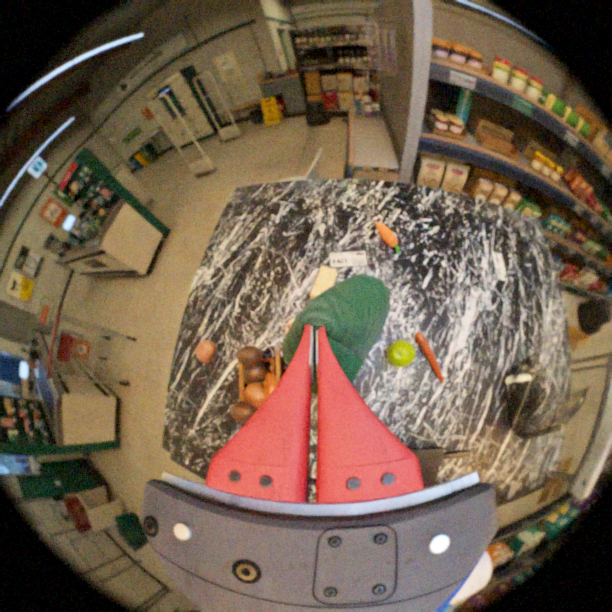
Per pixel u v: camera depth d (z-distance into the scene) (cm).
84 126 185.7
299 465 5.2
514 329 44.5
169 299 183.5
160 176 324.1
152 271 206.4
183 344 66.5
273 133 270.5
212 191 234.2
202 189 243.7
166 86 183.9
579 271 73.6
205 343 57.7
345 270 63.7
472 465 34.1
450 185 83.6
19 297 147.6
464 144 55.6
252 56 178.4
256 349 49.1
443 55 23.5
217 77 216.4
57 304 277.5
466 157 61.0
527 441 29.2
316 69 179.1
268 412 7.0
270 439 6.0
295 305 63.0
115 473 123.0
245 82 238.4
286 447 5.7
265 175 220.6
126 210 149.5
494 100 40.4
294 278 66.3
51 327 261.2
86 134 209.0
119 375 167.7
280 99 270.0
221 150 286.9
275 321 62.5
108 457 132.3
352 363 12.1
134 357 170.4
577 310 84.1
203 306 70.0
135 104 219.4
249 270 71.0
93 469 122.0
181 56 141.5
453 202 65.1
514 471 26.6
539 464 22.3
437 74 31.6
